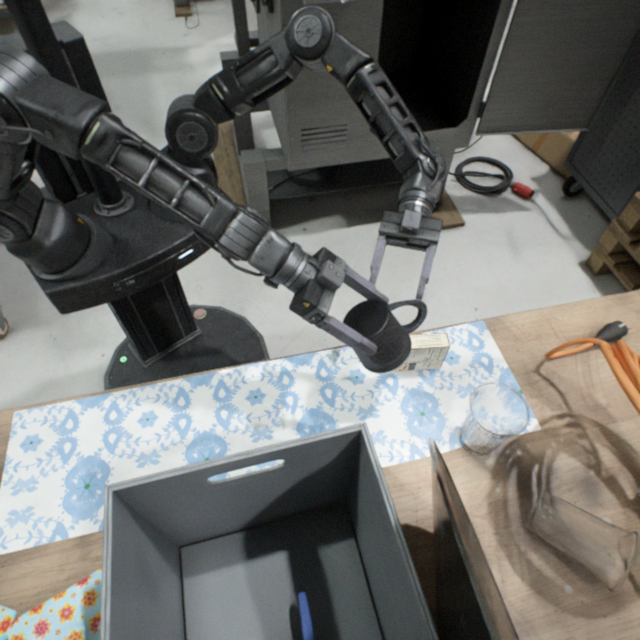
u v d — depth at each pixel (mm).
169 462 841
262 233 664
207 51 3646
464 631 374
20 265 2296
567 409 913
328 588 718
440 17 2225
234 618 694
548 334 1019
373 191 2668
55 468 833
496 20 1745
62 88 591
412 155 884
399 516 792
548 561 755
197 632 683
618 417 905
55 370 1950
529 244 2425
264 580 723
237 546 751
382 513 523
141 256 1003
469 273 2301
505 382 946
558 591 731
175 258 1050
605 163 2268
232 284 2241
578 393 935
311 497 723
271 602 706
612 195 2260
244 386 934
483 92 1972
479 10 1910
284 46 893
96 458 844
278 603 705
